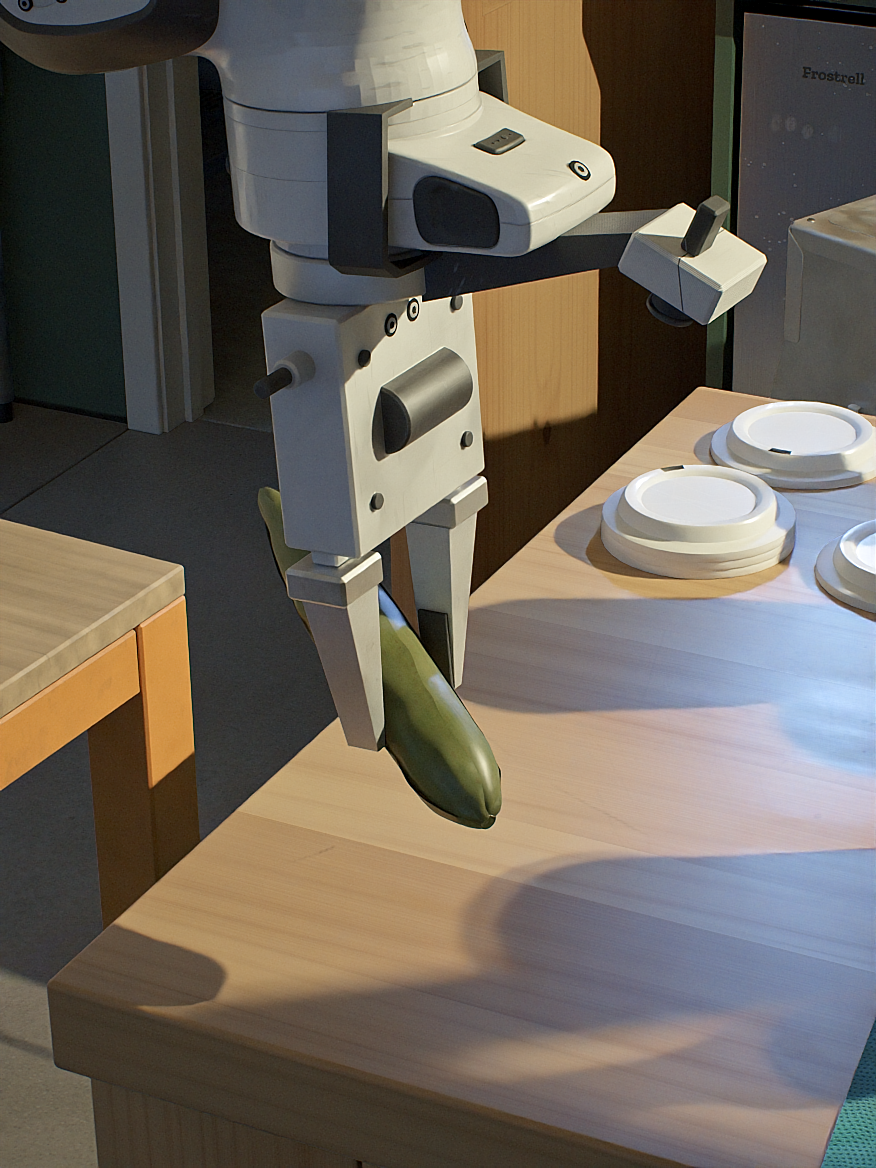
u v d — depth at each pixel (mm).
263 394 952
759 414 1504
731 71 2626
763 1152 959
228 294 4327
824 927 1083
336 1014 1036
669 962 1063
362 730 1041
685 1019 1030
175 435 3837
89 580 1342
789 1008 1035
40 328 3874
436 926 1088
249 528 3566
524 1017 1032
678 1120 976
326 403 974
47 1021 2607
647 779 1186
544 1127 974
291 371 962
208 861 1132
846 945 1072
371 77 929
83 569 1353
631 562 1368
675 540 1358
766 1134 968
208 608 3366
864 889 1107
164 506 3629
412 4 928
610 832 1148
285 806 1170
